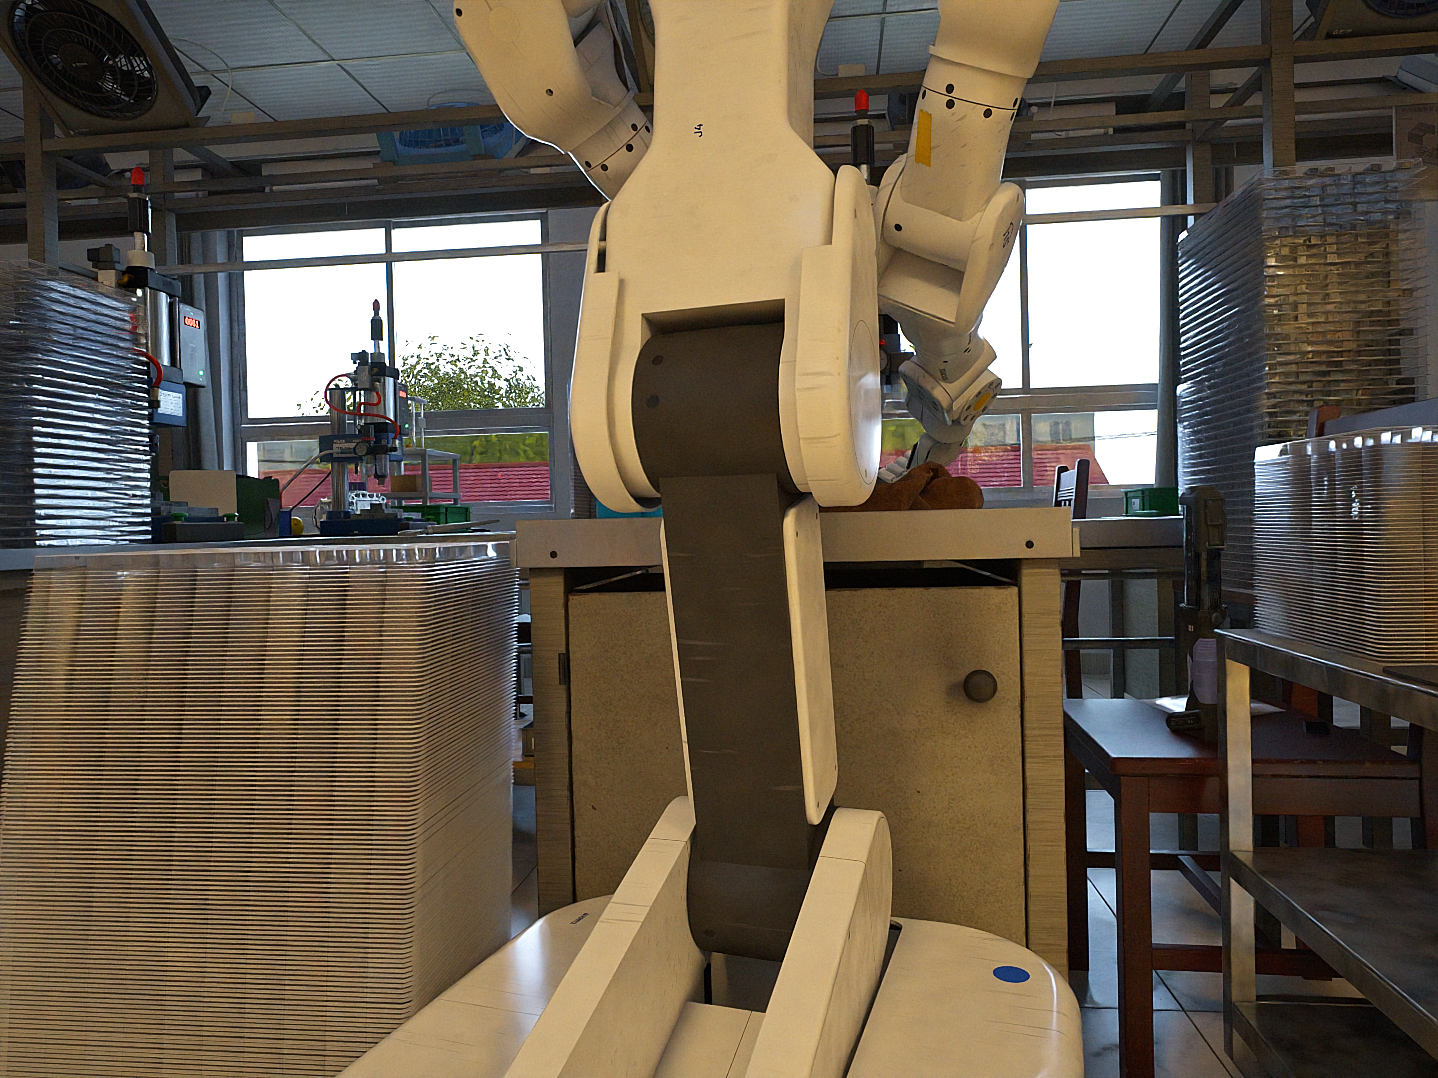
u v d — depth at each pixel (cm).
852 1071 66.7
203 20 386.8
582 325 74.9
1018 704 99.9
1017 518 97.7
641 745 104.6
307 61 423.2
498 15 86.7
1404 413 129.7
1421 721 75.7
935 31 409.7
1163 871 203.2
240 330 514.4
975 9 75.3
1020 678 101.4
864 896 76.0
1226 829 114.1
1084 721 144.6
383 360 305.6
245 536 255.8
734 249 73.1
